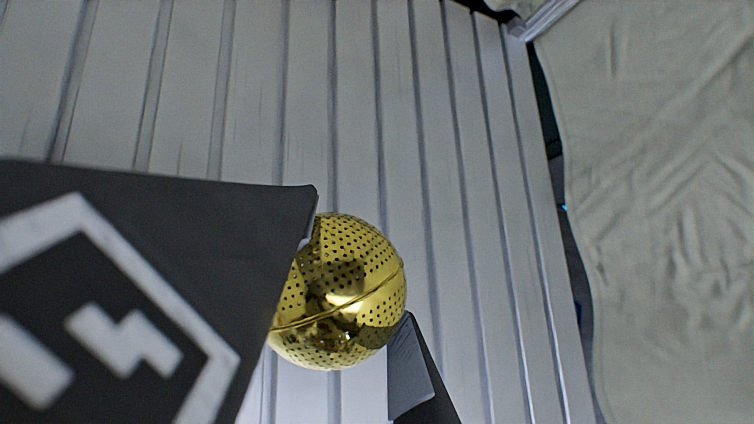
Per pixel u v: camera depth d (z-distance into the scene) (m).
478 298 0.406
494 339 0.399
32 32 0.288
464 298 0.397
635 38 0.472
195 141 0.319
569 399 0.421
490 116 0.497
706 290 0.383
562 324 0.449
